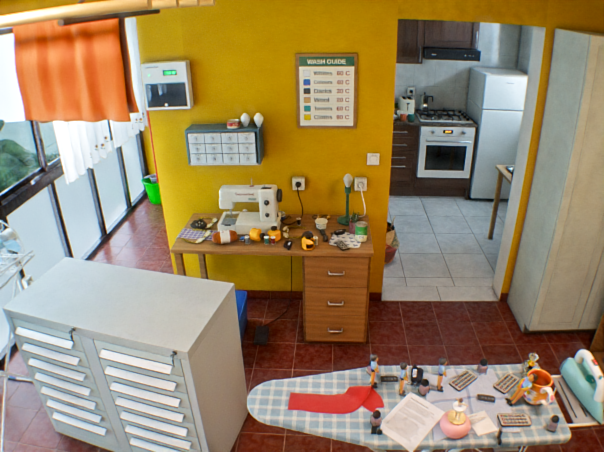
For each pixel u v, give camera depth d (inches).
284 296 141.39
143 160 214.28
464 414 56.59
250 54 110.37
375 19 104.90
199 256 132.18
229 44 109.52
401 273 153.55
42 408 101.29
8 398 103.29
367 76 111.11
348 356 118.71
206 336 76.85
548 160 109.57
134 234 182.04
